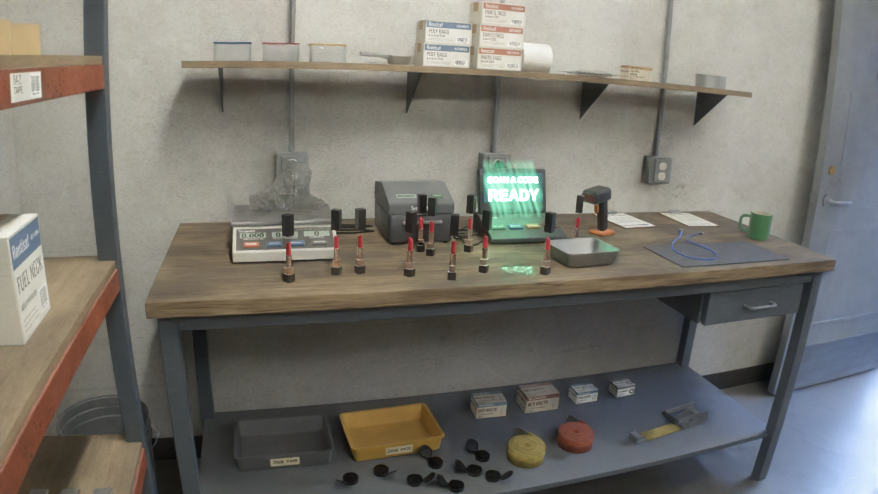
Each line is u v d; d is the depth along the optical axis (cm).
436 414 218.6
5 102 59.5
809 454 227.8
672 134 235.7
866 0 229.1
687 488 210.6
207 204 193.1
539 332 243.0
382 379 228.8
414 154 208.3
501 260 170.1
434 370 234.1
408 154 207.7
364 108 199.1
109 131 109.2
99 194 109.8
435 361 233.1
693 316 183.6
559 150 223.3
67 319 86.3
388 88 199.5
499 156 210.3
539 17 207.1
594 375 251.9
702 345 272.2
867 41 235.0
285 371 216.8
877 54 238.9
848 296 274.5
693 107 235.2
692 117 236.3
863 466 216.3
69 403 196.6
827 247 259.1
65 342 80.3
